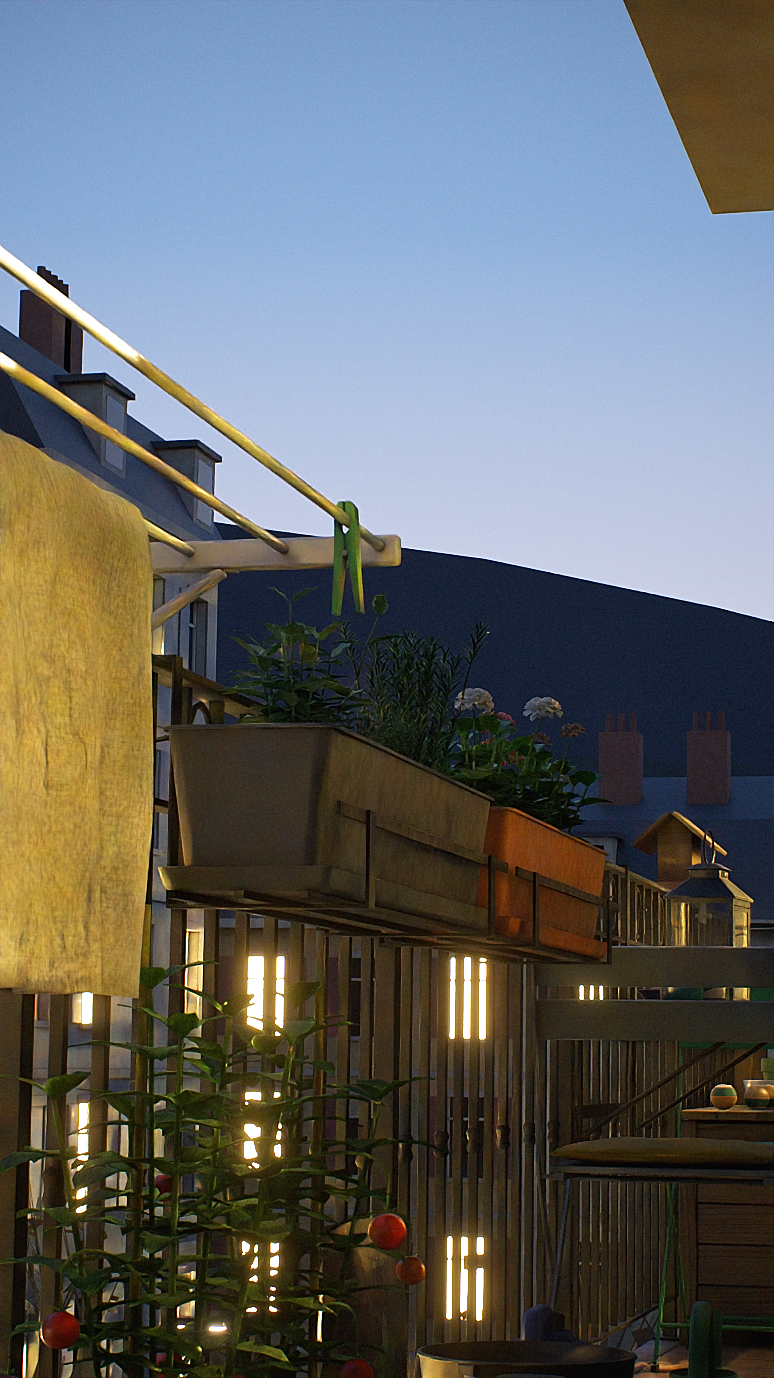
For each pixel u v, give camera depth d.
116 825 1.593
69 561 1.532
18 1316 2.333
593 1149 4.349
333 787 2.632
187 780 2.634
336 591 1.656
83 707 1.528
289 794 2.608
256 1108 1.856
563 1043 4.957
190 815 2.633
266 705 2.729
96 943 1.522
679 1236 6.073
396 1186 3.646
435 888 3.084
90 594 1.555
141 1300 1.887
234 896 2.582
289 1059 1.910
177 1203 1.902
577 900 3.950
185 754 2.635
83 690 1.530
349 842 2.708
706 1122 6.210
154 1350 1.931
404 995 3.782
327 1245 2.287
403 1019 3.777
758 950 4.252
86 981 1.511
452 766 3.583
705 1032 4.281
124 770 1.600
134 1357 1.915
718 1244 6.589
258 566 1.766
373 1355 3.012
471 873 3.256
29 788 1.444
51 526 1.477
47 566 1.468
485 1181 4.286
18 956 1.434
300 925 3.248
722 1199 6.064
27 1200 2.358
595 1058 5.286
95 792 1.536
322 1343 2.244
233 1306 1.892
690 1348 3.589
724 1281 6.038
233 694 2.948
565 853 3.825
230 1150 2.390
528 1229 4.597
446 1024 3.993
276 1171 1.894
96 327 1.230
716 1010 4.274
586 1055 5.178
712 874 5.409
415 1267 2.373
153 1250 1.845
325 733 2.605
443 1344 3.482
